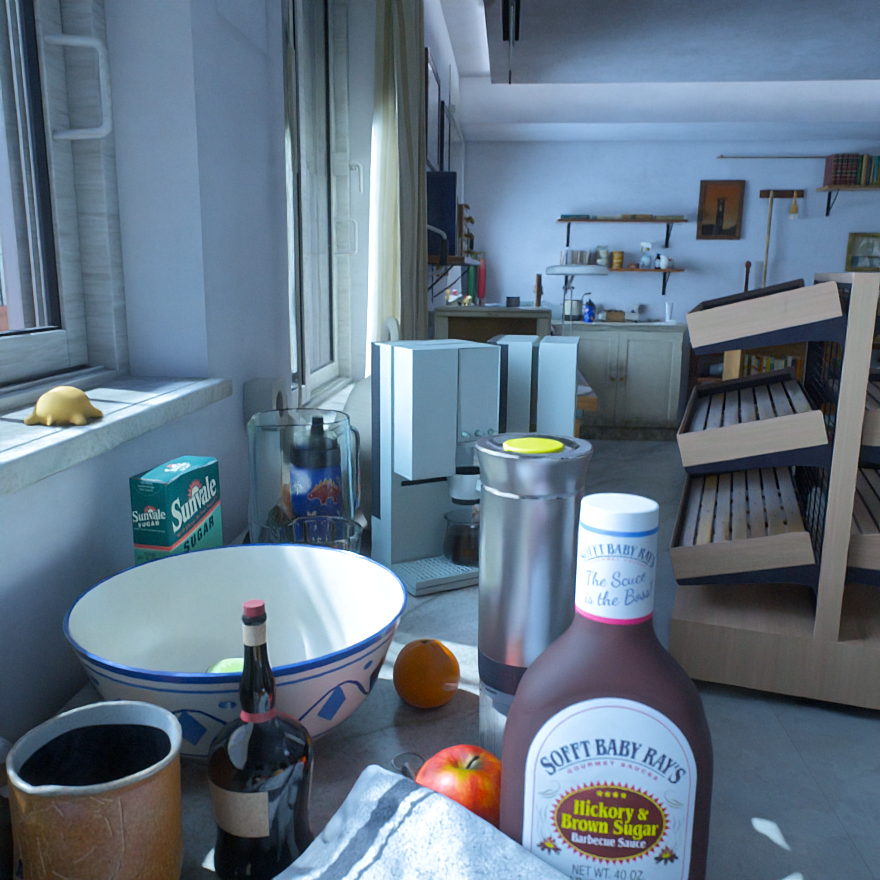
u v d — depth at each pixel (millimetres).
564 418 989
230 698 523
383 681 733
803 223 6323
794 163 6244
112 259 995
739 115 5495
